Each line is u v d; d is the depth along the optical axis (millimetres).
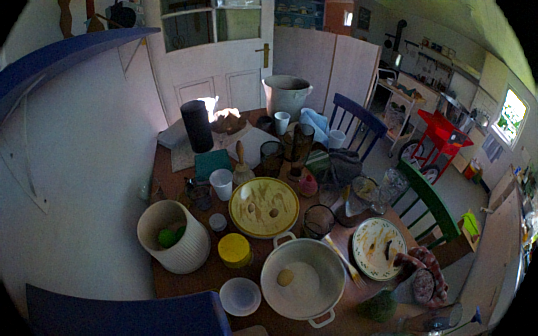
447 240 345
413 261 314
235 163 676
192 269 372
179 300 74
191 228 344
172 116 1194
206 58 1033
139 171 549
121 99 462
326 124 750
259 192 557
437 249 803
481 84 908
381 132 743
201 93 1197
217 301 82
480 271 412
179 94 1124
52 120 143
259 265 413
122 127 460
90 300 55
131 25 262
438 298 232
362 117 856
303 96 752
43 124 119
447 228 357
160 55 865
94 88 289
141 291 298
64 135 181
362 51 1063
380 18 2346
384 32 2621
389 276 340
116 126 418
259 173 640
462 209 1168
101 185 298
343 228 481
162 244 362
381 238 438
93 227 228
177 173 636
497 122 870
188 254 339
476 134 1177
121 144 441
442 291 224
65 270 108
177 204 372
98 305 55
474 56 885
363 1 2026
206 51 998
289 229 467
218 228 419
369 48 1009
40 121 110
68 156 192
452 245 662
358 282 358
